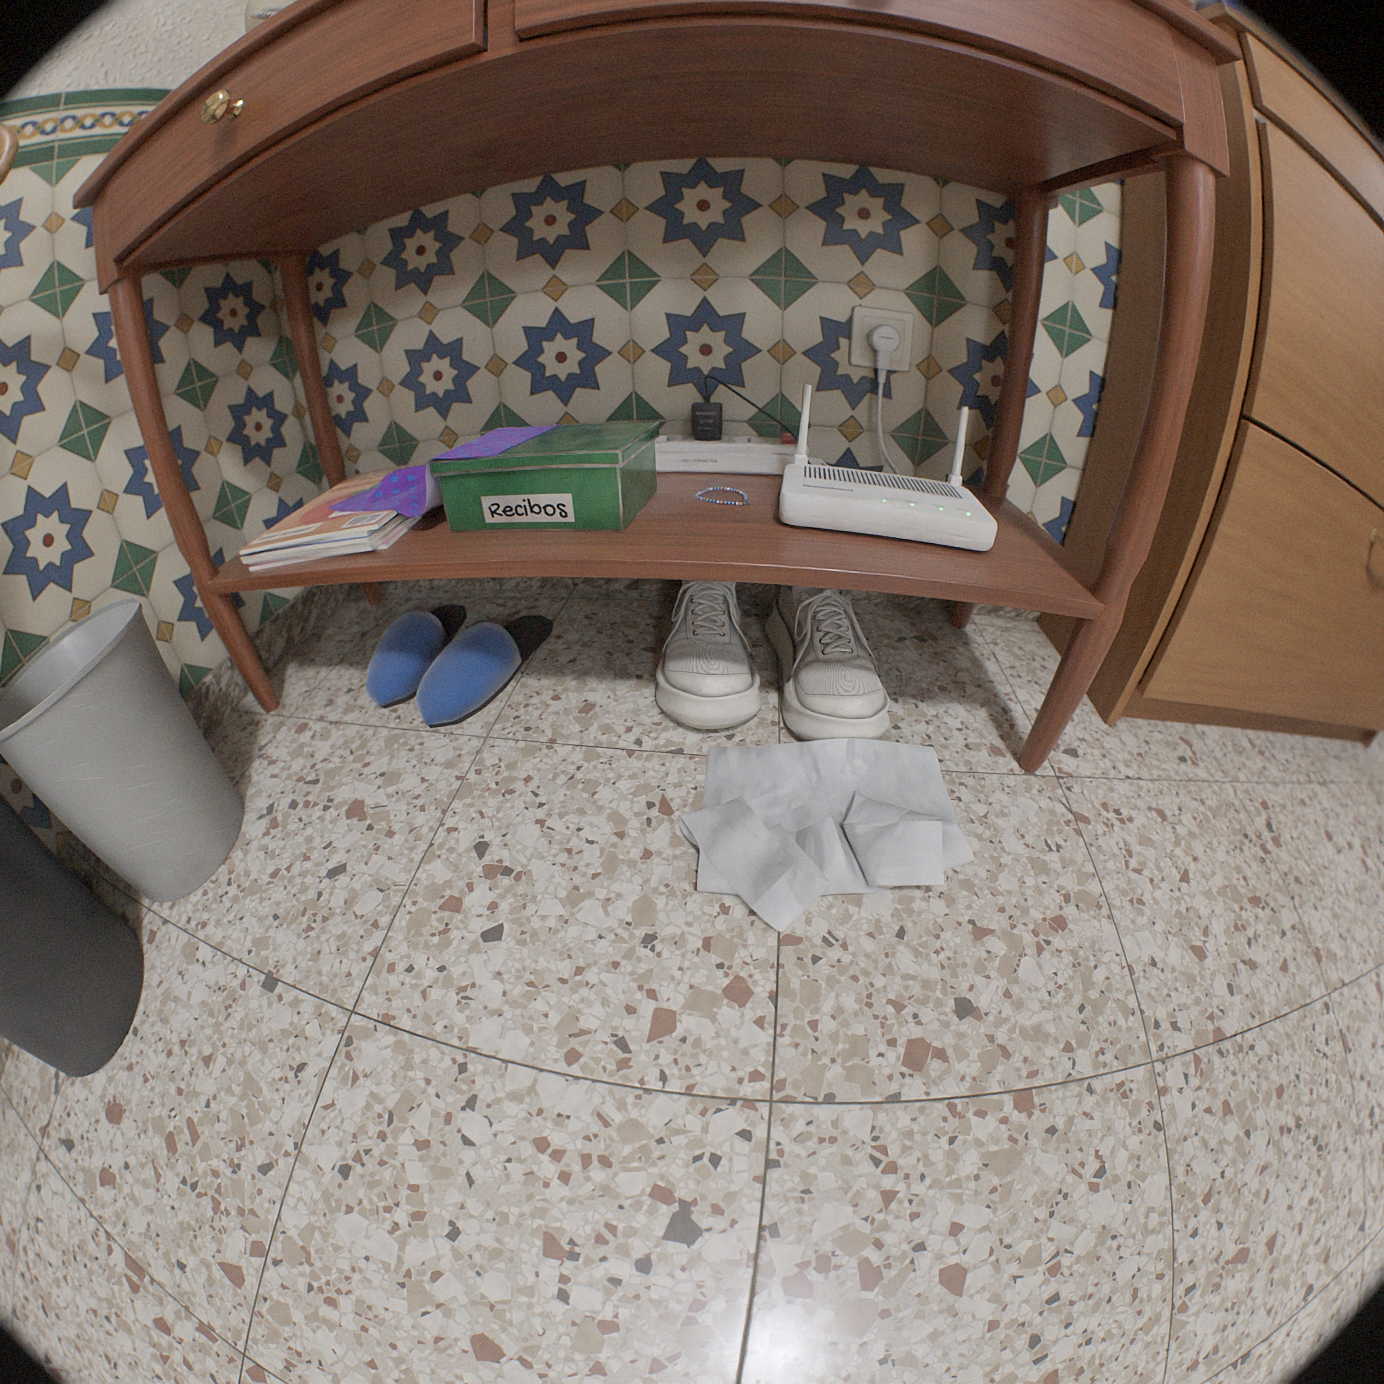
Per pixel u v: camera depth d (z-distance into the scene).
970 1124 0.260
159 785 0.347
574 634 0.741
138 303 0.259
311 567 0.466
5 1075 0.157
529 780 0.529
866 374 0.578
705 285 0.532
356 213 0.394
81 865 0.360
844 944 0.382
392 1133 0.265
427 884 0.432
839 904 0.410
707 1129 0.281
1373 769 0.411
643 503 0.507
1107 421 0.500
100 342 0.278
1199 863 0.383
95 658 0.265
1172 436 0.256
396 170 0.308
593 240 0.502
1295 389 0.217
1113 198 0.310
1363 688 0.377
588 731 0.584
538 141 0.319
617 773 0.534
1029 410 0.555
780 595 0.678
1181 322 0.199
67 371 0.249
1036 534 0.485
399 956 0.376
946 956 0.364
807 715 0.532
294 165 0.215
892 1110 0.278
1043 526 0.658
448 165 0.333
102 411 0.323
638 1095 0.300
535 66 0.177
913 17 0.102
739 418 0.647
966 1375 0.113
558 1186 0.249
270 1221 0.188
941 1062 0.299
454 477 0.451
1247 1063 0.213
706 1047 0.326
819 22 0.126
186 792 0.382
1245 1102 0.188
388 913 0.406
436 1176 0.245
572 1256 0.212
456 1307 0.173
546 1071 0.313
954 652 0.687
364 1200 0.222
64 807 0.265
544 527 0.471
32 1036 0.164
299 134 0.174
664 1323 0.177
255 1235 0.175
